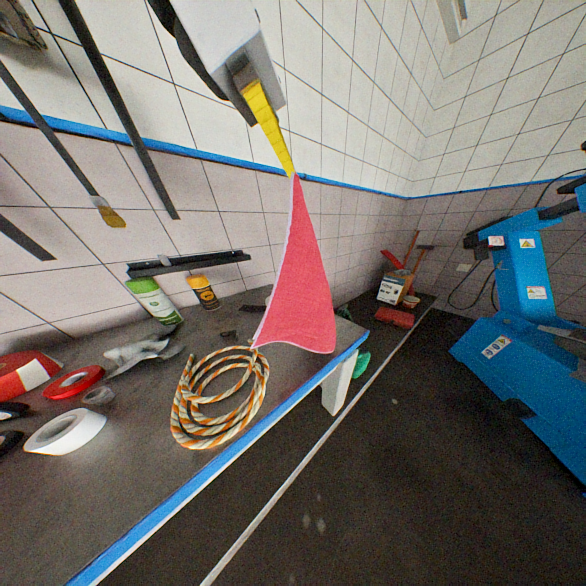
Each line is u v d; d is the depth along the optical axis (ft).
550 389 2.263
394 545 1.664
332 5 1.827
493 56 3.210
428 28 2.836
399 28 2.480
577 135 2.961
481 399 2.983
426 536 1.705
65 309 1.524
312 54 1.906
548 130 3.133
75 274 1.471
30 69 1.001
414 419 2.717
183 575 1.302
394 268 6.645
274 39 1.643
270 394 1.018
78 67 1.090
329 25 1.891
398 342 3.741
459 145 4.011
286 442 2.080
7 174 1.092
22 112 0.986
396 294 5.198
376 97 2.760
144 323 1.848
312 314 0.944
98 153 1.279
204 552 1.391
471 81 3.507
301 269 0.777
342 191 3.214
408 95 3.239
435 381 3.348
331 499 1.955
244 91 0.437
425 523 1.779
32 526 0.586
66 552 0.536
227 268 2.373
